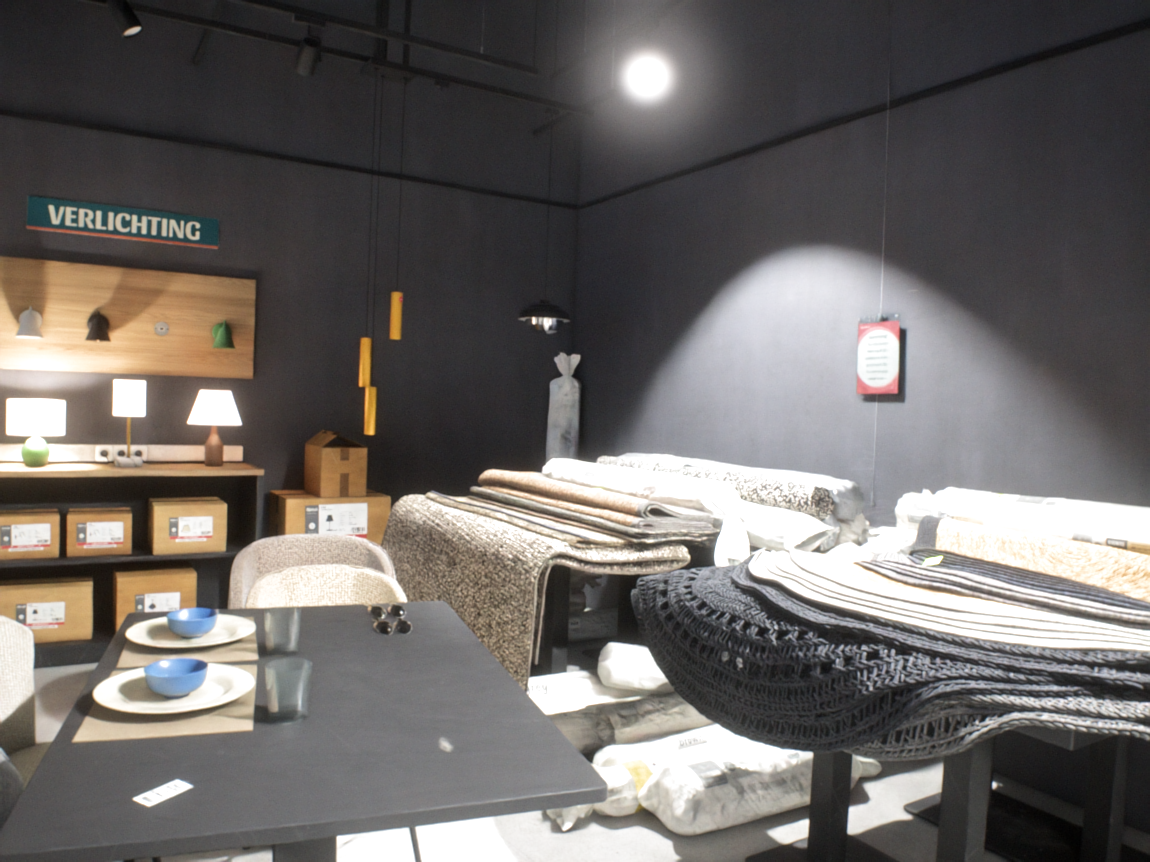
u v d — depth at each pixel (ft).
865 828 8.731
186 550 13.700
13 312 13.300
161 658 5.682
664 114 16.091
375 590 8.085
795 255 13.174
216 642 5.886
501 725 4.806
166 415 14.625
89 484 13.963
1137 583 7.273
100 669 5.418
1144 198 8.820
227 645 6.055
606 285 17.714
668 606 8.013
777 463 13.445
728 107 14.539
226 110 14.882
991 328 10.346
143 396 13.527
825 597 6.713
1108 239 9.145
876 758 5.710
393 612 7.136
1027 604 6.186
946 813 6.716
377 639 6.421
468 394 17.569
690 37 15.445
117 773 3.953
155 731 4.453
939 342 10.974
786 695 6.216
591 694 11.409
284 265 15.542
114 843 3.335
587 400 18.276
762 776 8.844
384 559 9.801
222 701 4.759
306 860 5.324
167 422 14.639
